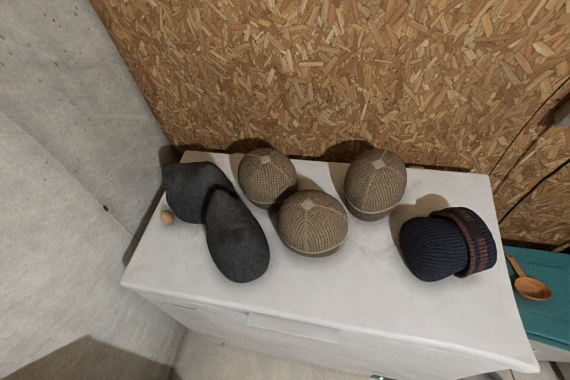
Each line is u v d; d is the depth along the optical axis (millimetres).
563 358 1221
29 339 829
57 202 846
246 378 1498
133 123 1106
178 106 1141
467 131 963
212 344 1606
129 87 1066
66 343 929
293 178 927
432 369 978
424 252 773
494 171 1070
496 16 714
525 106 864
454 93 871
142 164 1177
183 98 1105
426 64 822
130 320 1202
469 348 720
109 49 964
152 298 1002
